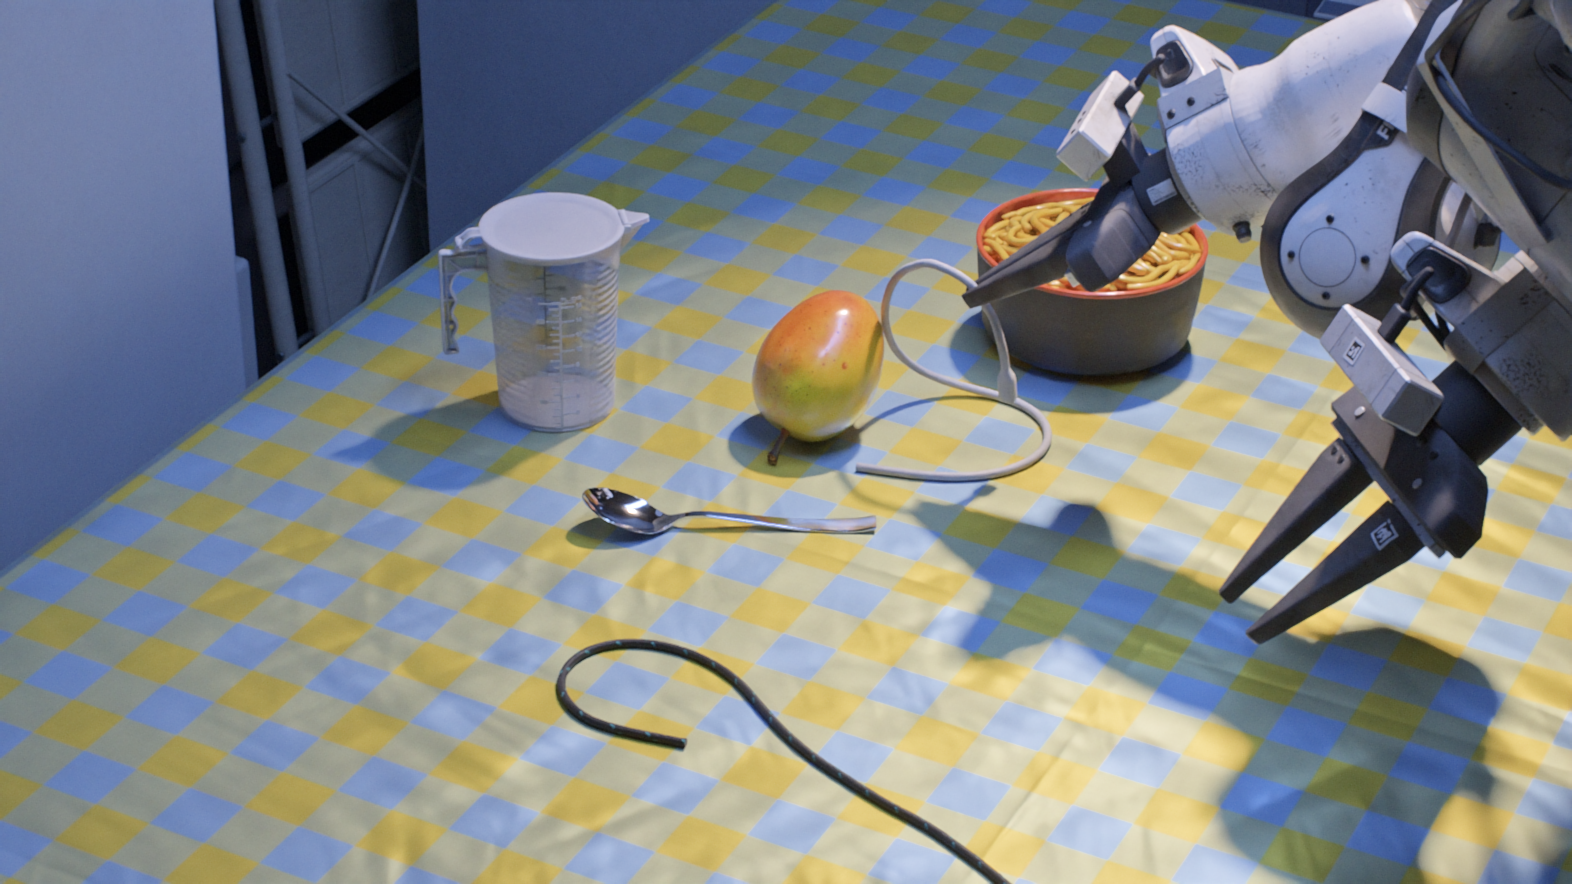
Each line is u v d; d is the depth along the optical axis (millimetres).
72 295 2126
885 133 2533
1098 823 1777
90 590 1961
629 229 2093
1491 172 1553
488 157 3333
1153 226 1953
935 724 1854
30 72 2029
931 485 2080
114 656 1902
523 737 1838
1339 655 1920
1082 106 2581
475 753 1824
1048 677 1896
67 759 1814
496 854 1746
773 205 2422
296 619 1938
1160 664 1909
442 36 3289
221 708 1858
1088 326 2161
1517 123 1547
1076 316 2158
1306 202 1793
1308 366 2221
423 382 2185
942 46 2679
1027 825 1774
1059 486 2081
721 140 2518
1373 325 1666
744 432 2134
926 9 2745
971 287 2039
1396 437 1669
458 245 2080
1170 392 2188
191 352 2264
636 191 2439
